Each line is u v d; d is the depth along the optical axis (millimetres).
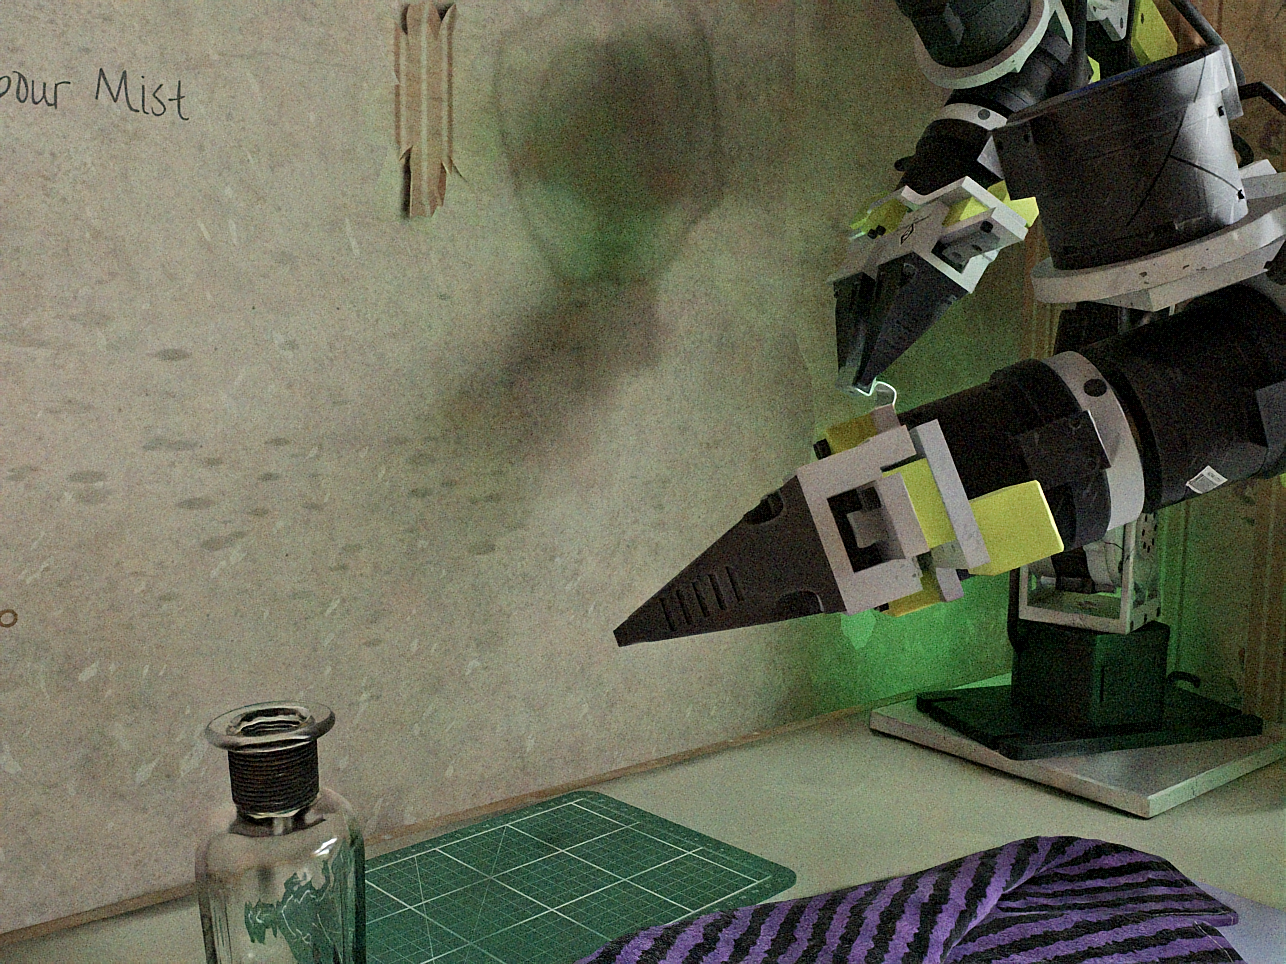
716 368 860
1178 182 344
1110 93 337
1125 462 360
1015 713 864
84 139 584
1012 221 580
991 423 366
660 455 835
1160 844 700
